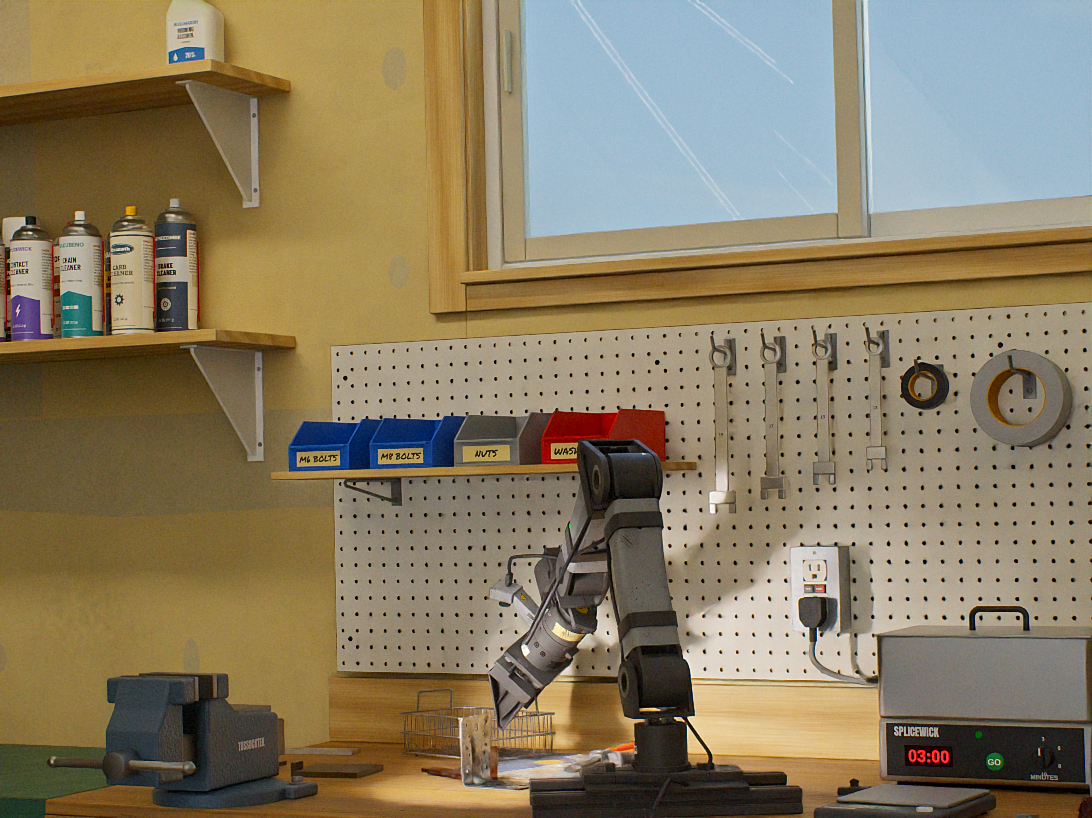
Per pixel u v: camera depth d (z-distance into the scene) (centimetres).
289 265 356.3
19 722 379.0
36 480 378.4
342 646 347.5
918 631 285.1
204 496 362.7
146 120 369.7
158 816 279.6
